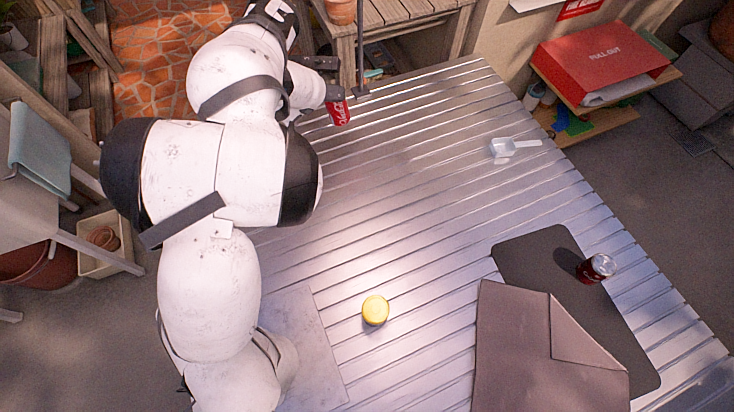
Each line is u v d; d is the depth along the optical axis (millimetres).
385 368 858
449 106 1265
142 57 2362
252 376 489
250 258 352
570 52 1600
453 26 1430
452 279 959
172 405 1396
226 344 392
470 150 1172
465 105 1277
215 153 326
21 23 1784
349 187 1089
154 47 2414
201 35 2488
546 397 817
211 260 323
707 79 2005
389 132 1199
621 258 1002
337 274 956
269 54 424
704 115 2081
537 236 1023
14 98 1132
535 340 879
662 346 889
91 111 1900
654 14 1840
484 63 1383
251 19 454
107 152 304
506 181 1127
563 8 1489
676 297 951
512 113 1273
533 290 946
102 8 2416
